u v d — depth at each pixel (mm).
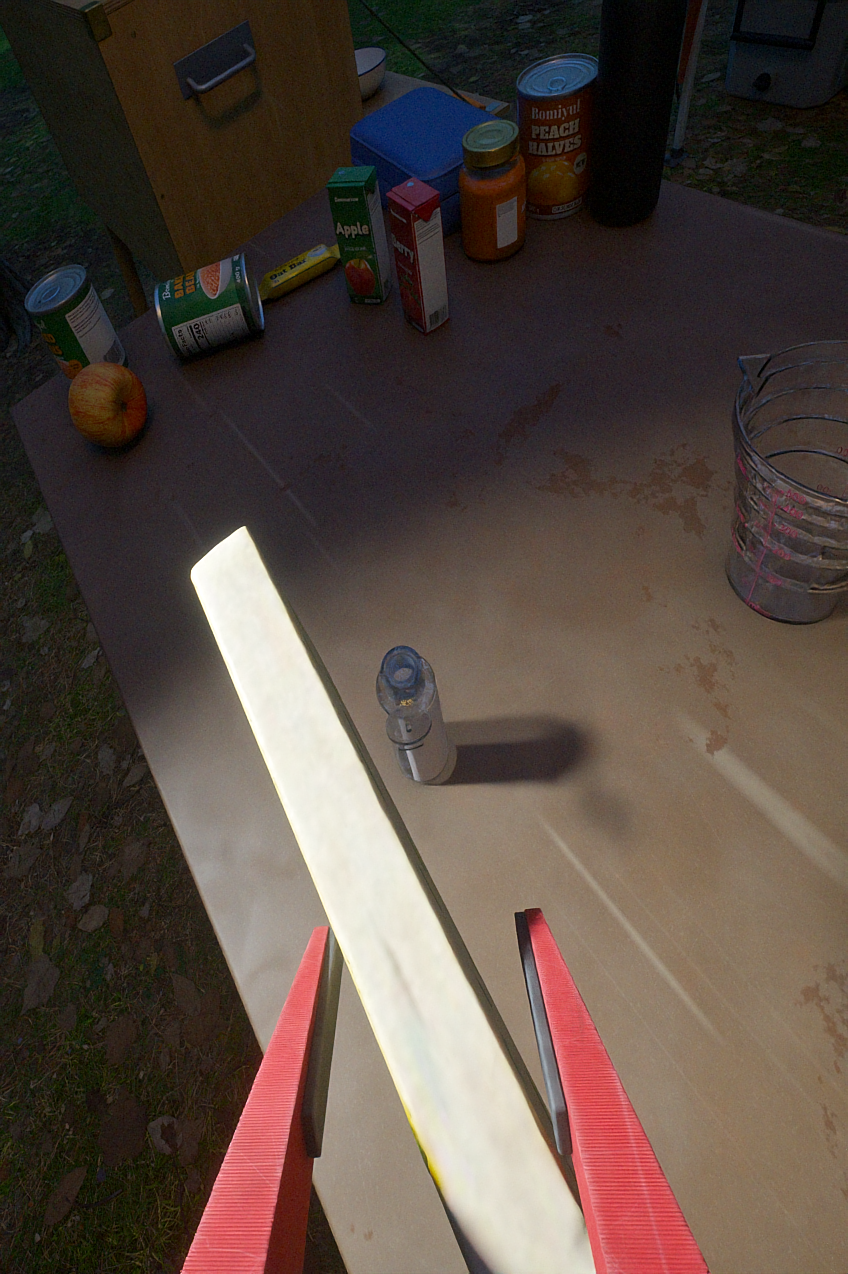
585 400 543
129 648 518
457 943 118
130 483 637
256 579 143
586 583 446
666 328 566
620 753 377
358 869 110
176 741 459
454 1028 96
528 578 460
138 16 807
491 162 621
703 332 552
